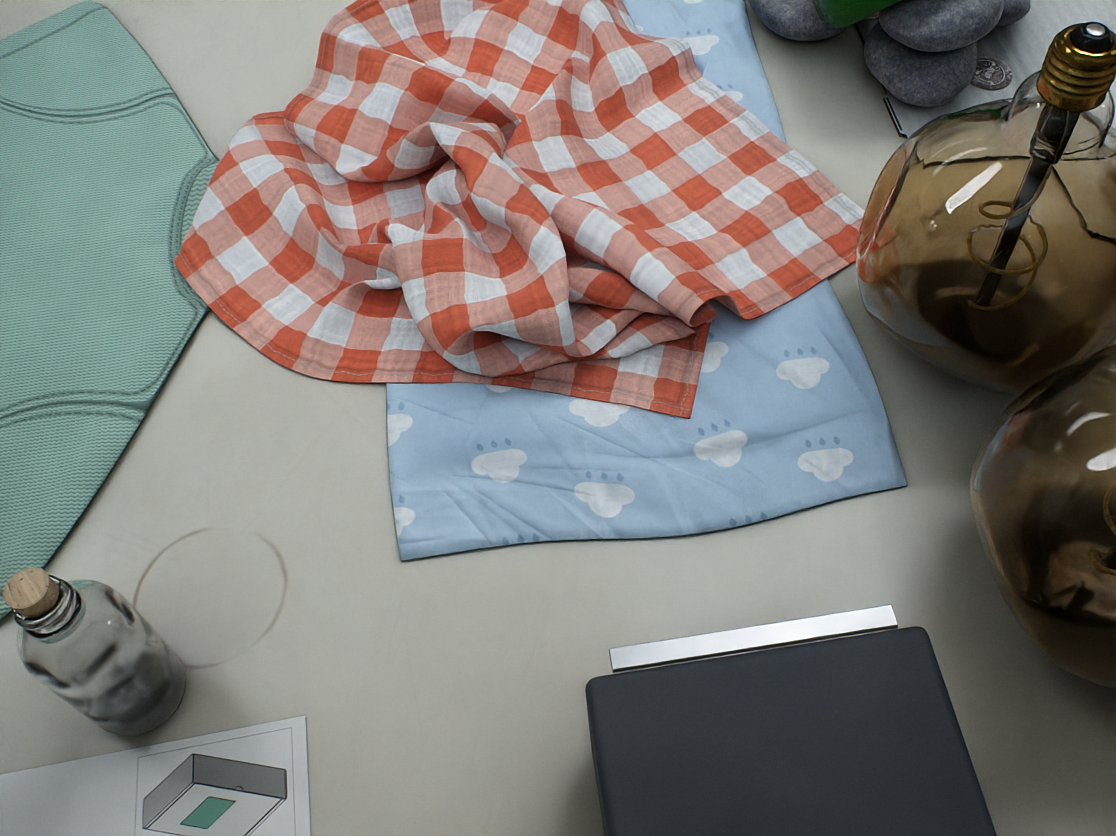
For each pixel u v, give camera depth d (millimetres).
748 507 478
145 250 571
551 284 491
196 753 429
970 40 568
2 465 501
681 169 592
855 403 506
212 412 519
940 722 350
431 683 442
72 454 503
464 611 459
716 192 581
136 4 694
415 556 471
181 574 473
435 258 510
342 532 481
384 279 537
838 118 614
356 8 624
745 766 345
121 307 551
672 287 497
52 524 482
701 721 353
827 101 622
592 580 464
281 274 562
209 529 484
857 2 565
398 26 635
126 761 428
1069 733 422
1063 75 394
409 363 526
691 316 491
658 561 468
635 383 515
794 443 495
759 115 614
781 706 355
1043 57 632
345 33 610
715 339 530
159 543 481
